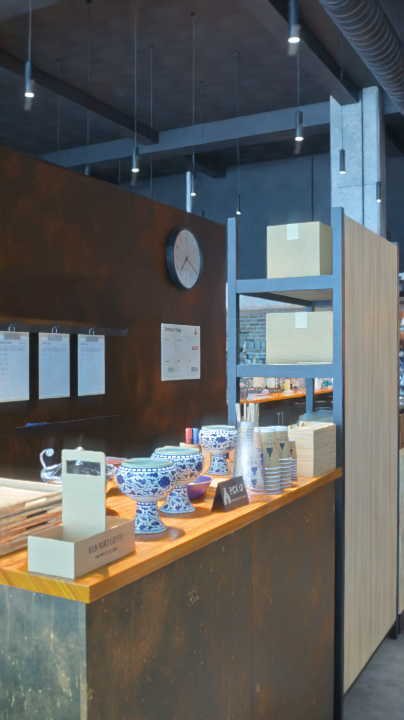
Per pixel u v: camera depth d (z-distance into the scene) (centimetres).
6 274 320.6
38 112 1032.0
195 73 892.1
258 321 1308.3
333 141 960.1
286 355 270.6
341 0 535.5
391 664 294.7
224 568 163.0
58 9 720.3
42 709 121.6
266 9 683.7
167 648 140.2
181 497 170.1
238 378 266.2
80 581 116.9
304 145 1202.1
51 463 347.9
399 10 722.1
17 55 832.0
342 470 244.6
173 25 759.2
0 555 131.3
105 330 387.2
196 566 151.0
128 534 133.9
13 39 788.7
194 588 150.2
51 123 1082.2
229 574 165.3
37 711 122.2
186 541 143.2
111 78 906.7
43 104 999.0
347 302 250.7
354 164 946.0
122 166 1334.4
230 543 165.8
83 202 370.8
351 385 254.9
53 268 349.6
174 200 1396.5
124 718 126.6
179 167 1343.6
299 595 207.0
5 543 132.5
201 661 152.9
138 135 1083.5
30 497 149.0
